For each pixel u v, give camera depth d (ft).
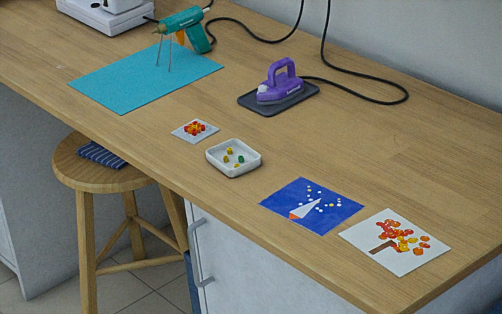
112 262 10.106
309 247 5.931
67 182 8.567
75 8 8.538
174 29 7.662
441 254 5.769
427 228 5.967
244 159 6.702
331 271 5.744
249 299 6.564
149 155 6.867
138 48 8.115
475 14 6.838
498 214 6.007
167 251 10.162
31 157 9.258
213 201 6.381
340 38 7.947
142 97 7.479
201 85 7.551
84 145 8.864
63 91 7.677
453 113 6.922
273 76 7.187
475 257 5.722
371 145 6.709
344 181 6.417
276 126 7.004
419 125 6.844
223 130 7.028
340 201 6.247
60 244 9.771
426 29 7.227
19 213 9.377
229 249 6.508
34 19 8.722
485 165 6.410
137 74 7.763
